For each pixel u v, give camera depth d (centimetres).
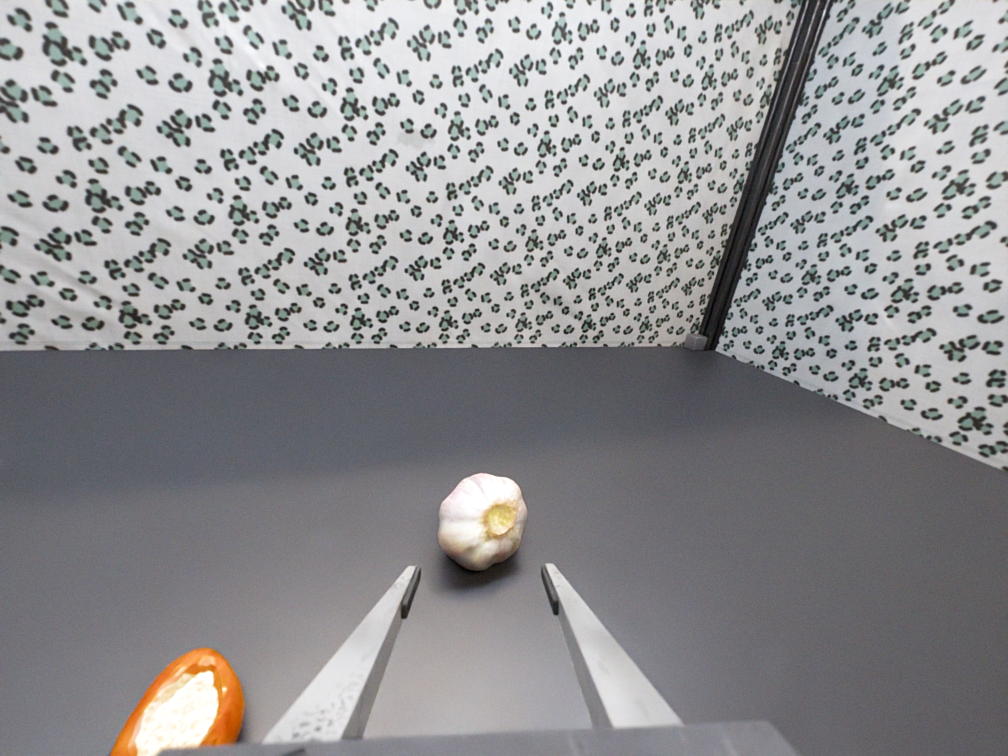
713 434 46.0
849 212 58.7
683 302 76.6
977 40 46.3
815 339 63.8
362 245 53.0
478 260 59.3
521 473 34.7
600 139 58.3
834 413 56.5
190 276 47.8
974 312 47.6
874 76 55.2
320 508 28.1
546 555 26.5
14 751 14.9
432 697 18.1
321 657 19.1
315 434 36.5
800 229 65.0
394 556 25.0
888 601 26.3
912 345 52.9
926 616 25.6
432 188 53.2
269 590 22.0
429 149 51.2
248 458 32.2
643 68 56.4
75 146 40.2
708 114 62.7
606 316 71.6
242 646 19.2
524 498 31.6
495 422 42.6
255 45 41.7
